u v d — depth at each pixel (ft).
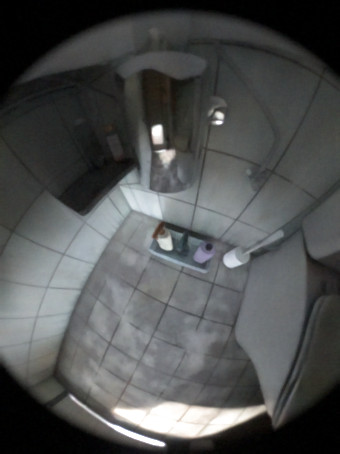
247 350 0.737
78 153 0.828
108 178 0.886
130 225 2.280
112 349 1.006
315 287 0.411
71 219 1.098
